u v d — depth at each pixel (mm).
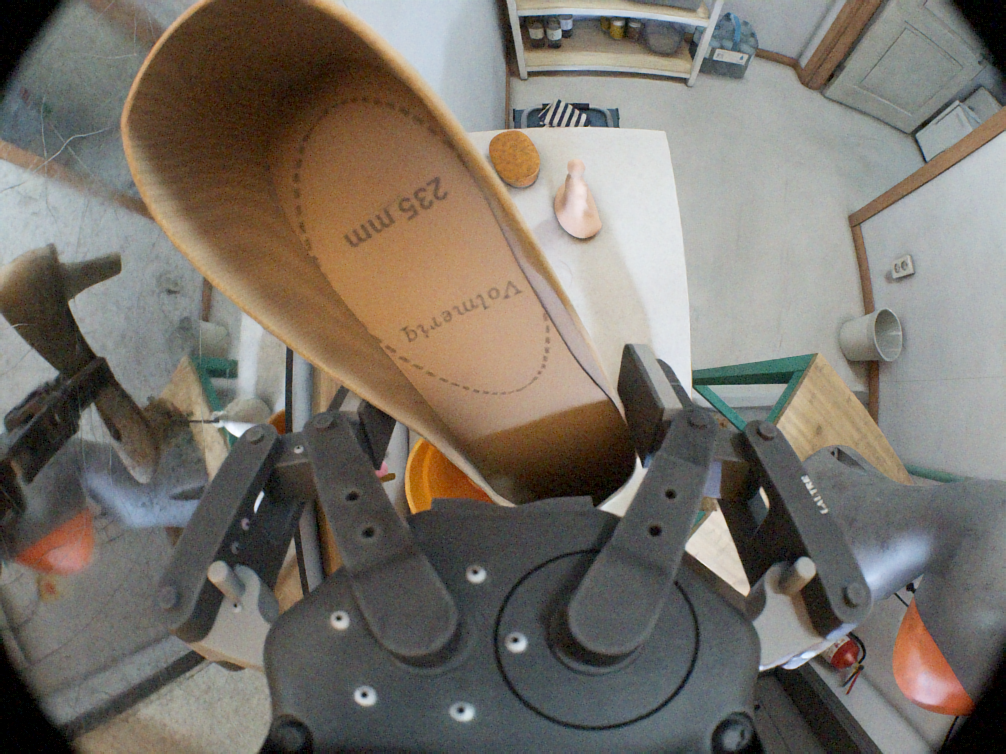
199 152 51
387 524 60
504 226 86
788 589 52
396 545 56
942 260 673
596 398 146
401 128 75
